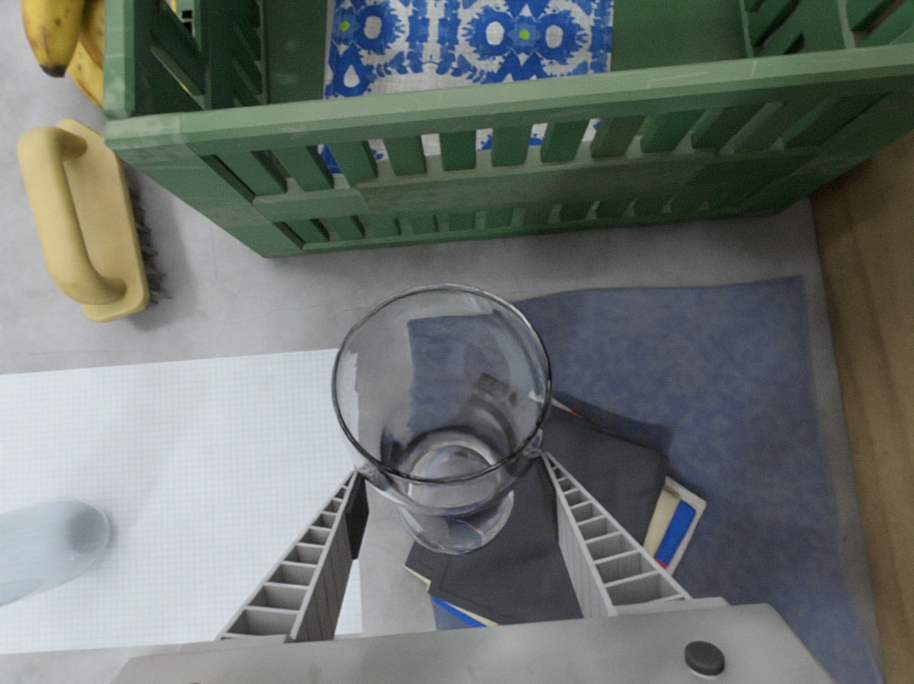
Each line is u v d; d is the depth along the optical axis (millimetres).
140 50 263
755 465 410
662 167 317
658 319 426
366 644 105
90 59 440
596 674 93
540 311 431
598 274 433
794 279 424
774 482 408
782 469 409
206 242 452
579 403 422
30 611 424
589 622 104
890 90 251
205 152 261
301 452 428
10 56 480
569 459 400
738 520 406
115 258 416
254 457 429
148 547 425
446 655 100
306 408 432
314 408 431
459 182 317
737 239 431
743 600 400
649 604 123
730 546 405
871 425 384
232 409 434
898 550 369
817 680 87
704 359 421
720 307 424
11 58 479
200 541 424
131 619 420
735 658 93
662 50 439
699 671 90
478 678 94
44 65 397
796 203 432
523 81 245
